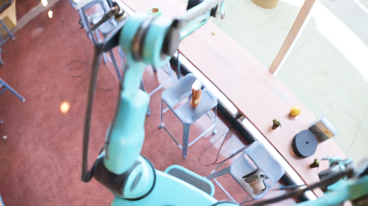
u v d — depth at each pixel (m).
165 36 0.355
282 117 1.039
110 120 2.182
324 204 0.277
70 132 2.117
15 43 2.848
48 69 2.517
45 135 2.093
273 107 1.065
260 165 1.229
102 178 0.470
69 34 2.803
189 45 1.248
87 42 2.698
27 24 3.065
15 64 2.611
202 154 2.023
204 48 1.238
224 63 1.189
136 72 0.428
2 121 2.151
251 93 1.103
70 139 2.081
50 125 2.150
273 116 1.042
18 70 2.548
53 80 2.430
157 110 2.231
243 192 1.844
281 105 1.070
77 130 2.129
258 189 1.072
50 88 2.376
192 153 2.028
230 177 1.915
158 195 0.642
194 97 1.283
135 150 0.464
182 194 0.644
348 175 0.228
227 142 2.071
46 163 1.946
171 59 2.432
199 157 2.003
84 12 2.041
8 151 1.974
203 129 2.135
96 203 1.791
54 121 2.173
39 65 2.561
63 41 2.743
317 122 0.914
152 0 1.463
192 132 2.123
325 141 0.968
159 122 2.172
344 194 0.250
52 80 2.431
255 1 2.963
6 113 2.217
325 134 0.907
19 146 2.015
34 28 2.974
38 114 2.212
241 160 1.248
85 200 1.797
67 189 1.835
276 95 1.097
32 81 2.439
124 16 1.800
